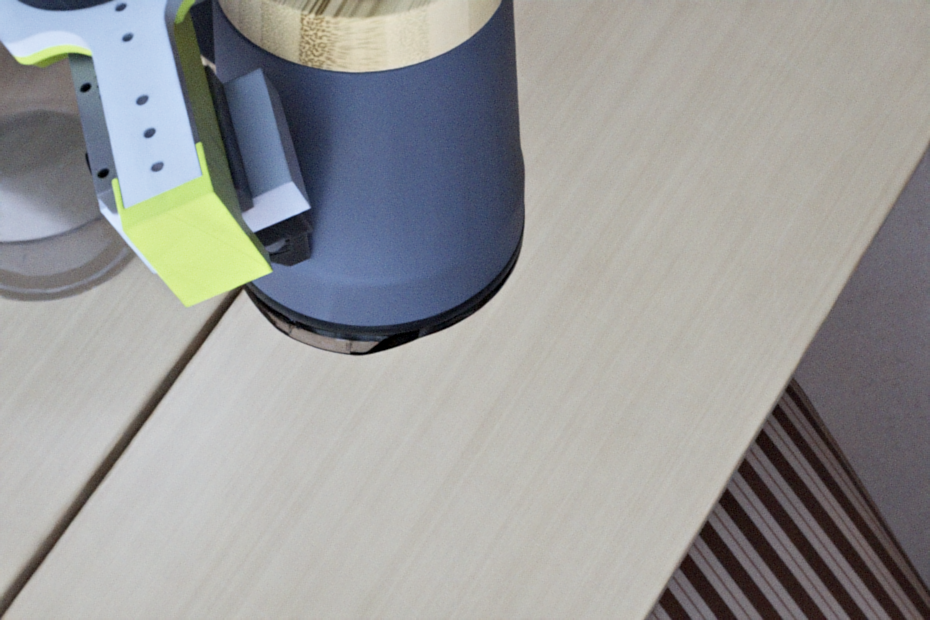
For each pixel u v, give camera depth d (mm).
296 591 798
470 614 797
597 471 822
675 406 834
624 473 822
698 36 904
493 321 846
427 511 813
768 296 855
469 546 807
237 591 797
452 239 577
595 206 869
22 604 792
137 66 484
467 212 573
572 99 890
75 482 812
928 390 1651
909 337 1669
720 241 865
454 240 577
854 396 1647
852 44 906
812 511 1090
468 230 578
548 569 805
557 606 799
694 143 883
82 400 826
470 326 845
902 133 889
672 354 843
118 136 474
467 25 527
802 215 871
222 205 461
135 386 829
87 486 816
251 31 527
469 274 590
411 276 579
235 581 798
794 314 852
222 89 515
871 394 1648
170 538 804
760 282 858
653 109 889
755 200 873
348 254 572
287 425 825
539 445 825
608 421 831
